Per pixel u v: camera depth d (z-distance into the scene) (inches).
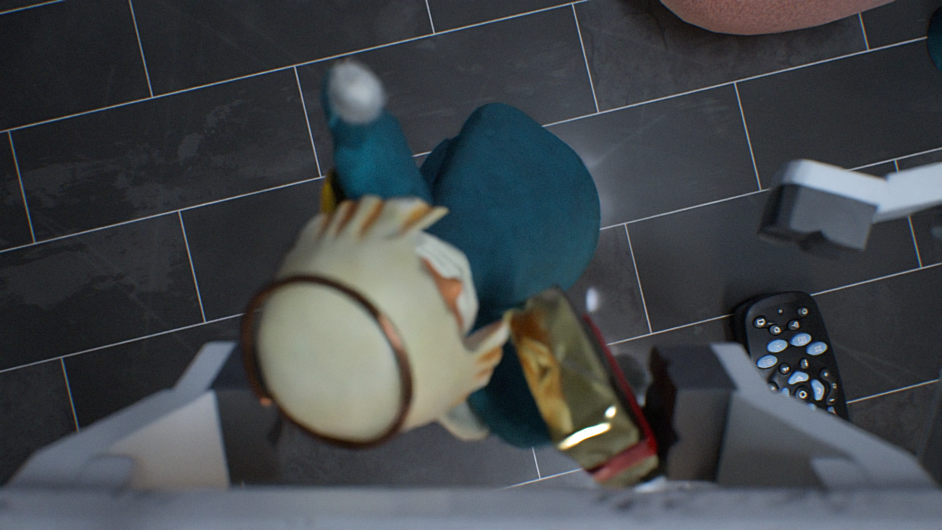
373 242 3.70
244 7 19.76
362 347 3.39
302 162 19.74
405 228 3.95
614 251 19.99
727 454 4.29
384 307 3.42
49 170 19.51
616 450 4.29
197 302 19.58
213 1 19.73
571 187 8.36
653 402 4.79
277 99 19.74
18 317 19.42
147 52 19.65
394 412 3.55
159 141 19.62
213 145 19.67
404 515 2.73
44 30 19.57
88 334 19.47
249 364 3.65
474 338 4.31
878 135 20.29
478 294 5.45
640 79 20.09
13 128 19.49
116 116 19.59
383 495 2.87
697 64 20.15
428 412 3.77
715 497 2.86
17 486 3.32
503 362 5.51
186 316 19.57
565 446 4.04
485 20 19.97
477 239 5.66
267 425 4.27
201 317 19.58
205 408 4.12
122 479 3.36
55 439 19.40
